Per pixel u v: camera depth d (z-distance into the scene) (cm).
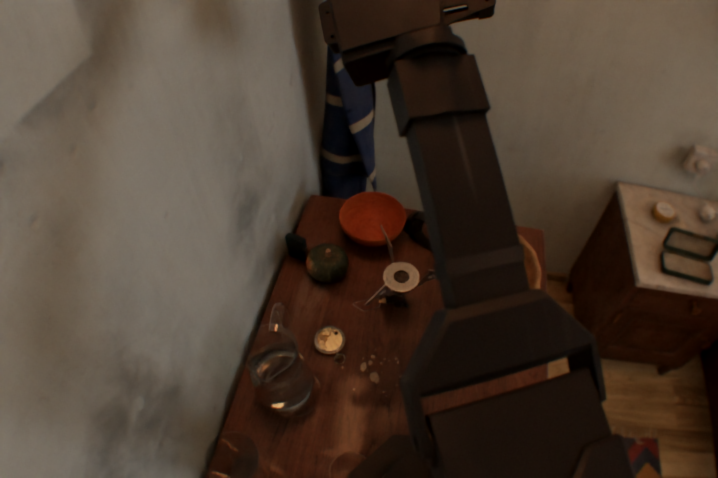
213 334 58.7
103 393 36.0
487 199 22.1
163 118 39.9
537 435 19.5
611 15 95.2
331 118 88.3
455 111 22.2
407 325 73.2
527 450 19.2
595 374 21.0
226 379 65.0
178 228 46.3
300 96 79.2
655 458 130.8
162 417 47.0
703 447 131.2
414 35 22.3
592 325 138.2
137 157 37.1
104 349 35.8
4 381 24.5
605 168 131.5
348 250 83.0
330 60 79.2
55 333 29.5
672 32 93.3
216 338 59.8
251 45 55.5
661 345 133.0
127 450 40.1
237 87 54.1
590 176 135.5
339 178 100.2
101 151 32.2
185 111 43.5
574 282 163.9
